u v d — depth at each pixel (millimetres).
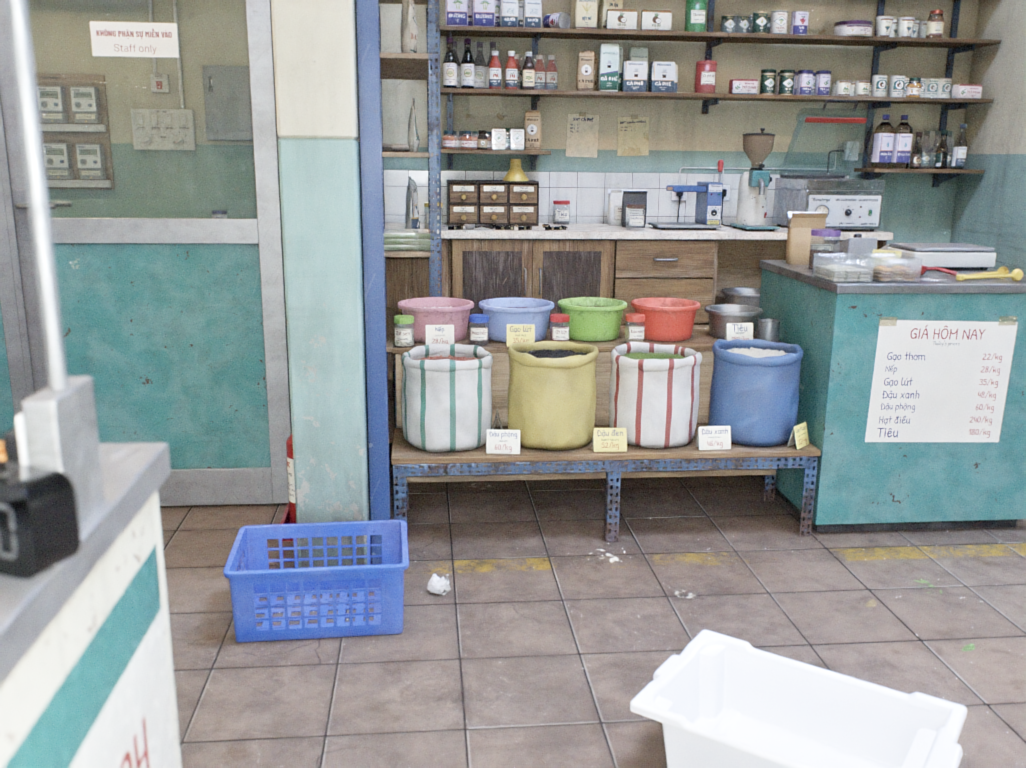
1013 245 4820
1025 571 2905
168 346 3208
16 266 3076
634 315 3299
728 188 5181
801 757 1978
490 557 2959
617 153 5096
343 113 2466
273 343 3229
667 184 5153
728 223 5239
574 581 2798
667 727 1870
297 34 2409
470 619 2563
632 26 4741
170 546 3012
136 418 3257
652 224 4859
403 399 3056
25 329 3127
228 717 2104
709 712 2104
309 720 2094
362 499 2727
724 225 5127
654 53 4991
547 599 2683
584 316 3325
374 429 2788
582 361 2980
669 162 5137
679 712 2026
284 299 3197
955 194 5339
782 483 3433
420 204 5050
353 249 2553
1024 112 4719
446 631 2496
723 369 3105
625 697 2201
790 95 4844
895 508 3160
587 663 2346
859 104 5163
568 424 3009
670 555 2990
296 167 2487
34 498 733
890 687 2257
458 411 2960
